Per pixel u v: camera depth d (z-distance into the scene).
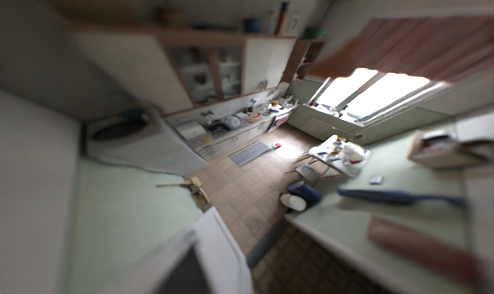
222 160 2.165
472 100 1.060
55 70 0.630
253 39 0.895
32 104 0.656
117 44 0.541
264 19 1.026
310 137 2.758
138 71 0.664
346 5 1.220
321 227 0.951
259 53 1.032
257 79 1.304
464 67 0.968
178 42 0.659
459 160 0.678
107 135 0.787
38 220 0.376
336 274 1.168
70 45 0.594
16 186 0.390
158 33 0.585
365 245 0.638
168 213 0.925
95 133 0.780
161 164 1.183
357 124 1.821
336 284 1.120
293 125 2.990
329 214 1.028
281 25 1.042
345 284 1.122
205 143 1.466
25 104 0.622
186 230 0.718
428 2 0.930
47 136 0.594
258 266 1.189
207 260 0.687
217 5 0.782
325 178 1.789
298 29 1.325
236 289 0.744
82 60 0.654
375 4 1.099
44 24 0.516
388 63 1.238
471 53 0.901
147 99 0.815
